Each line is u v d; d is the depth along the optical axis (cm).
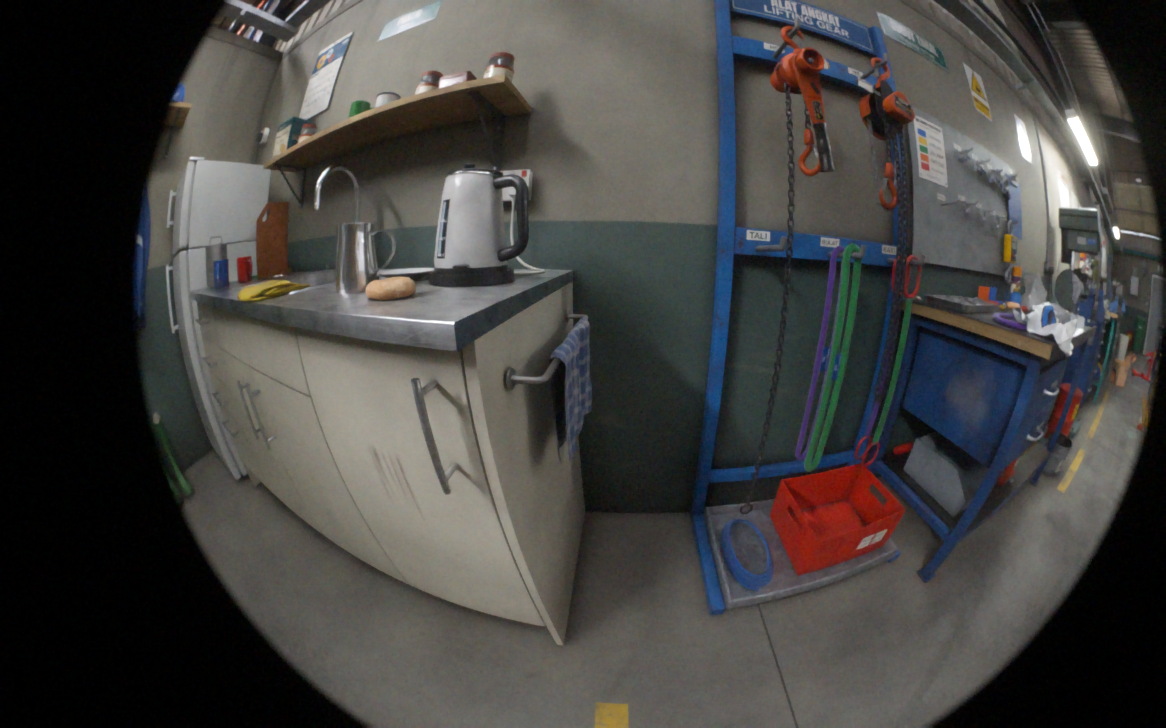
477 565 38.8
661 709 27.1
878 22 75.8
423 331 27.7
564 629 50.1
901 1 72.0
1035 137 82.5
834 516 87.2
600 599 64.3
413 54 73.3
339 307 29.5
